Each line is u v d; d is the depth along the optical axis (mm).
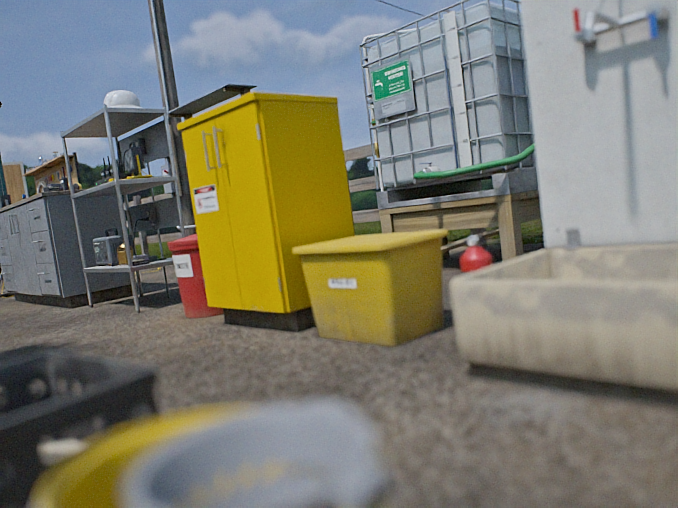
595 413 1135
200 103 6794
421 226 3552
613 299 1141
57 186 4102
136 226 4205
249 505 571
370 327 1927
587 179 1728
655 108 1560
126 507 639
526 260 1707
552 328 1249
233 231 2403
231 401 1517
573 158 1750
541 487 887
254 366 1846
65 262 4084
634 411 1119
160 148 3734
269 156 2187
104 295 4300
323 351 1924
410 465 1020
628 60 1591
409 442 1117
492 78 3049
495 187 3094
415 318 1927
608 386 1205
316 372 1686
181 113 7236
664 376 1091
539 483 900
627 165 1637
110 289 4334
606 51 1631
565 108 1744
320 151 2378
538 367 1289
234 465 577
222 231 2468
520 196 3118
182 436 561
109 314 3549
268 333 2340
